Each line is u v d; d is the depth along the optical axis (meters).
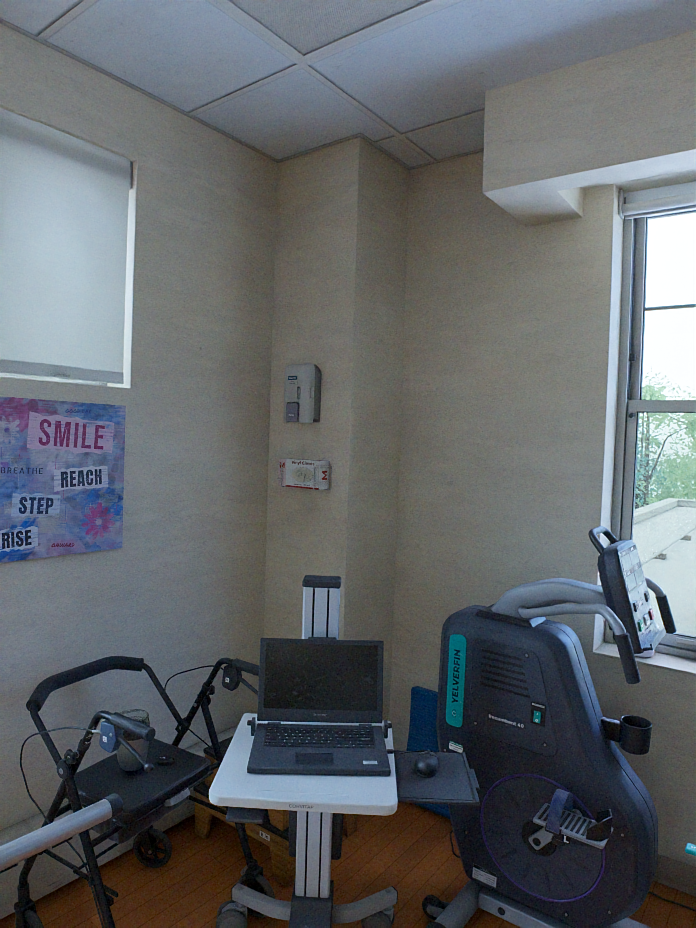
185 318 2.447
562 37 1.831
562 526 2.438
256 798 1.367
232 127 2.485
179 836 2.420
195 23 1.828
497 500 2.602
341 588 2.616
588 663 2.380
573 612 1.742
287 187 2.772
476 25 1.798
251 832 2.256
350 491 2.603
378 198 2.656
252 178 2.687
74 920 1.948
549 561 2.471
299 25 1.824
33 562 2.008
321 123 2.435
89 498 2.134
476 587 2.665
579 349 2.388
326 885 1.822
